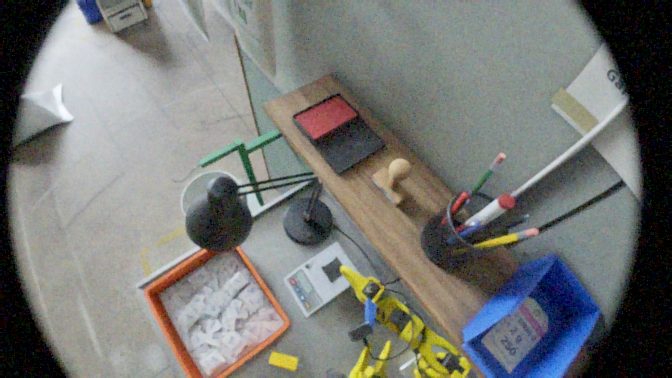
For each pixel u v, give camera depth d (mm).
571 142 264
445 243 371
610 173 240
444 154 437
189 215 523
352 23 448
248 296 796
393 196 433
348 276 619
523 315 366
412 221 433
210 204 486
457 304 378
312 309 774
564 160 272
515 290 341
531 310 370
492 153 360
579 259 317
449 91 366
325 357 750
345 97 548
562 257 339
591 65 207
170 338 695
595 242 287
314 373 729
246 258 806
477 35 291
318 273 808
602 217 267
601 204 263
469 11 283
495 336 353
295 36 621
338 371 735
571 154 262
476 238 368
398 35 385
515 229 389
